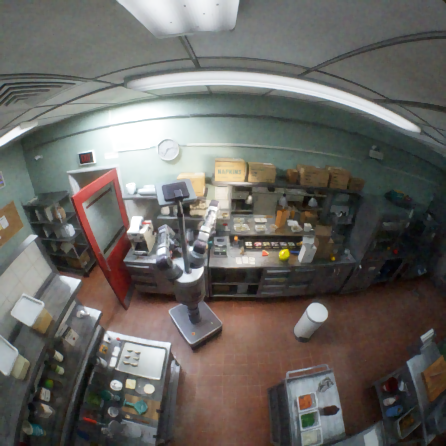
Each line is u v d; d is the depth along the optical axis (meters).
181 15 0.213
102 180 2.013
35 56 0.201
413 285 2.579
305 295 2.875
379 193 2.383
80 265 2.957
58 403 0.447
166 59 0.627
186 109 1.928
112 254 2.289
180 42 0.457
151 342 1.416
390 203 2.105
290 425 0.755
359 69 0.444
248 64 0.731
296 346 2.095
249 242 2.695
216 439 1.061
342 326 2.243
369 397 1.124
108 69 0.592
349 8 0.130
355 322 2.250
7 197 1.808
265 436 1.058
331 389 0.963
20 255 0.662
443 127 0.476
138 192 2.401
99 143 2.116
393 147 1.923
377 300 2.520
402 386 0.900
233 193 4.400
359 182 2.067
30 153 2.062
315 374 1.128
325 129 1.962
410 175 2.101
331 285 2.584
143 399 0.925
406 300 2.317
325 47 0.373
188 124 2.032
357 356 1.741
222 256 2.462
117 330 2.236
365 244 2.146
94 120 1.927
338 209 2.597
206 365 1.927
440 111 0.315
